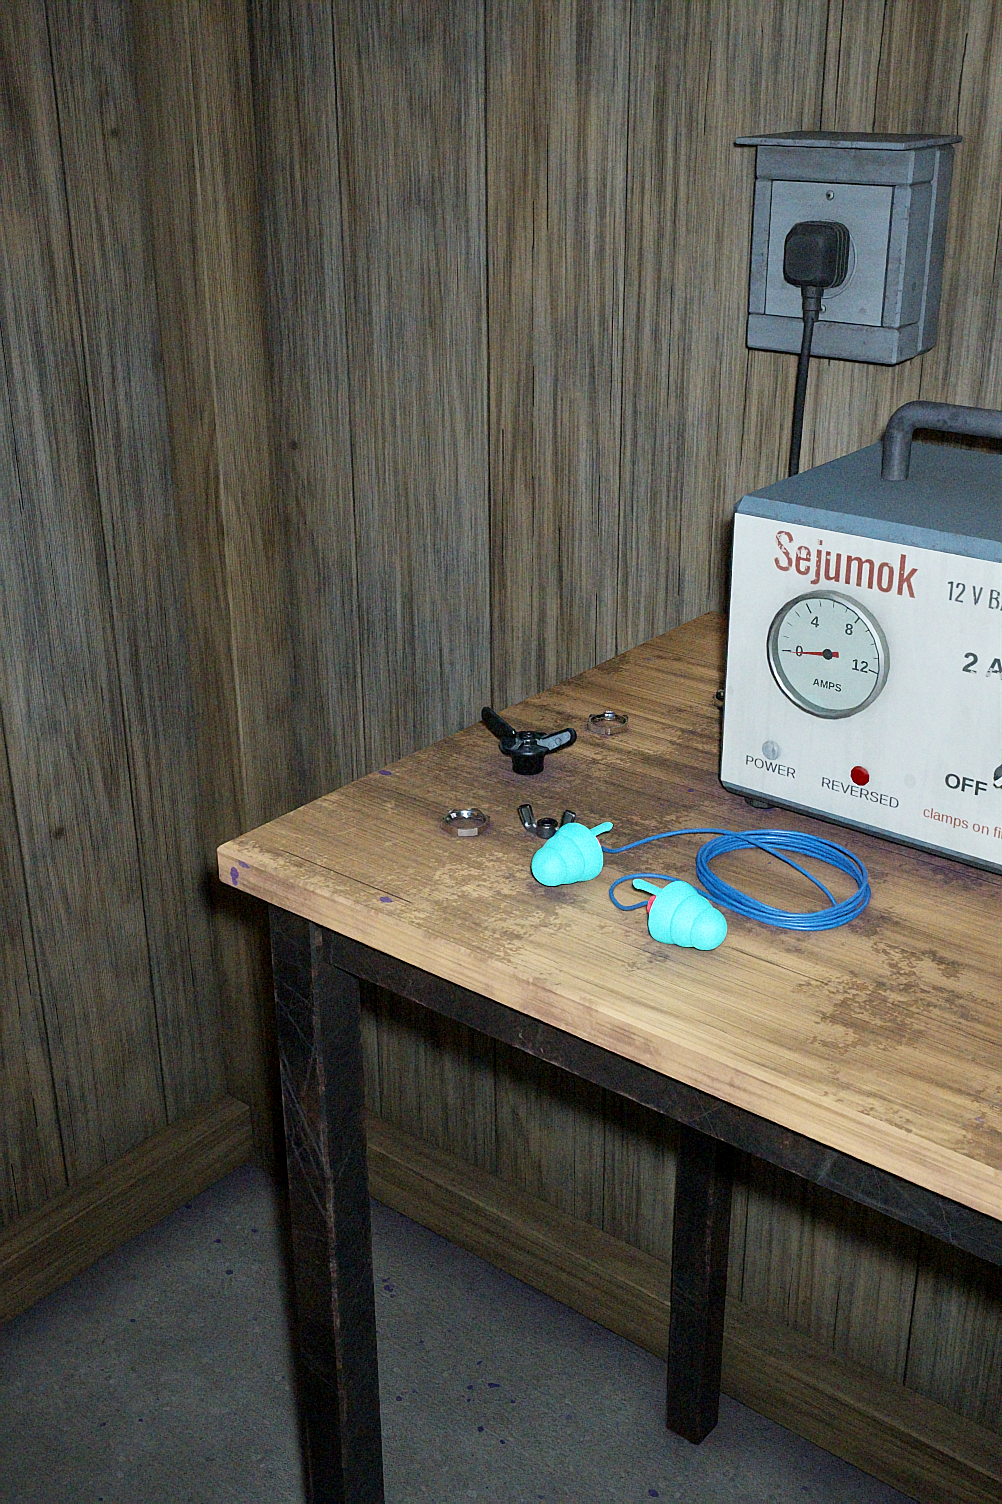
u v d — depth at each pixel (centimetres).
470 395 136.0
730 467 122.2
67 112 134.9
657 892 77.1
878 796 83.8
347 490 148.8
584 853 81.2
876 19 104.6
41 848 152.3
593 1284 155.6
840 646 82.2
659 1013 71.9
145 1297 163.7
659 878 83.2
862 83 106.5
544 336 129.2
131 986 165.8
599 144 120.4
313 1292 97.9
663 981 74.3
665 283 120.7
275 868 84.7
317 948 87.2
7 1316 157.8
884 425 113.2
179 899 168.0
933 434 111.1
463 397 136.5
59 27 132.4
